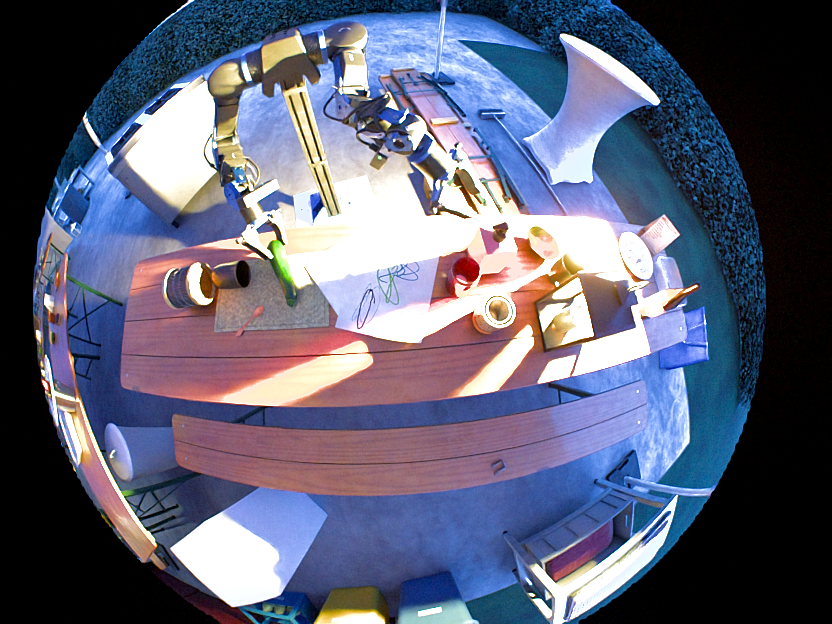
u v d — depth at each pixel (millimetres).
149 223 1679
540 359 606
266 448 794
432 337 624
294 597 804
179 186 1433
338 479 770
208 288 632
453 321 636
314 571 953
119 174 886
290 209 1653
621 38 1350
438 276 671
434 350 614
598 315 419
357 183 1132
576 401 844
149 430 887
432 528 1075
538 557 706
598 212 1694
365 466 787
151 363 585
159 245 1598
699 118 939
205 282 619
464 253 692
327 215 1048
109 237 1672
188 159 1370
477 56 2543
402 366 603
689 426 1123
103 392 1192
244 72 383
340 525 1075
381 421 1264
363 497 1134
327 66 2384
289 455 790
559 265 591
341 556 1005
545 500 1098
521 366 601
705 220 1778
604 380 1305
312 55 411
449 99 1795
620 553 400
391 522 1089
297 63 415
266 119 2025
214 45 2658
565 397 1286
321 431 822
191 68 3077
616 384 1293
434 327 631
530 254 695
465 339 622
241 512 668
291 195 1692
